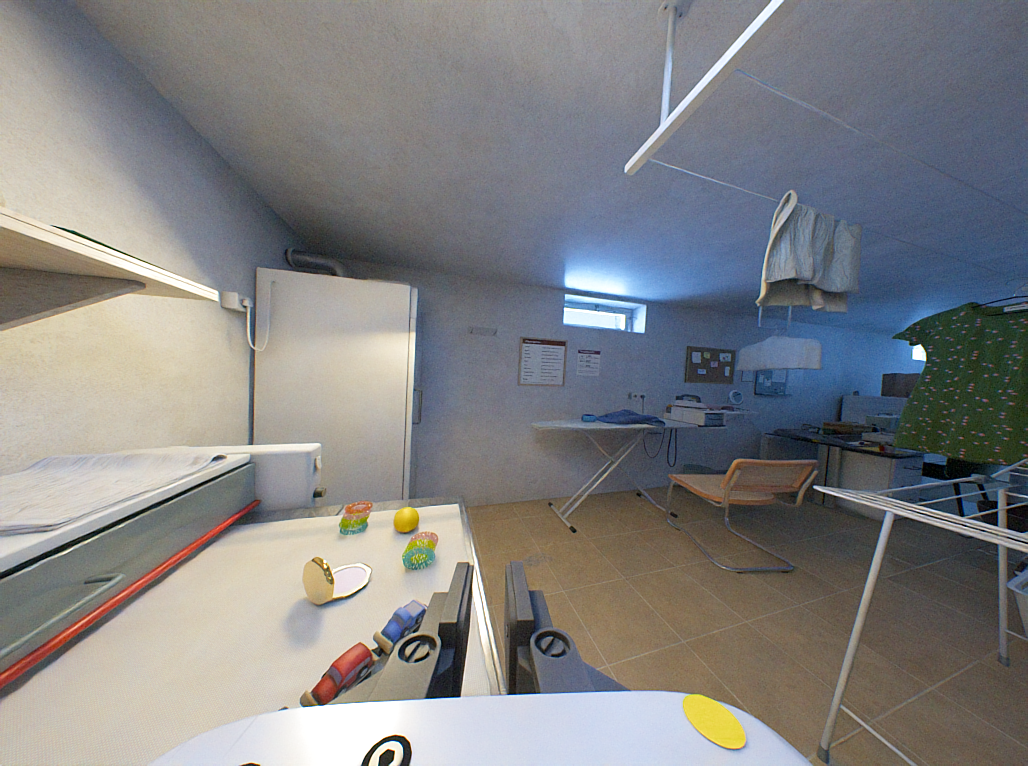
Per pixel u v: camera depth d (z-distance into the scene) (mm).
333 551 510
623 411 2143
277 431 1129
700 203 1072
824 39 558
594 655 945
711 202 1064
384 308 1219
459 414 1950
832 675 905
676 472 2559
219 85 686
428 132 799
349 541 542
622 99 689
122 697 275
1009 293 1912
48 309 462
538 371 2098
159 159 716
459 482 1977
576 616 1100
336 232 1380
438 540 557
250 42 594
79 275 470
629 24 544
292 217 1259
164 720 258
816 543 1677
